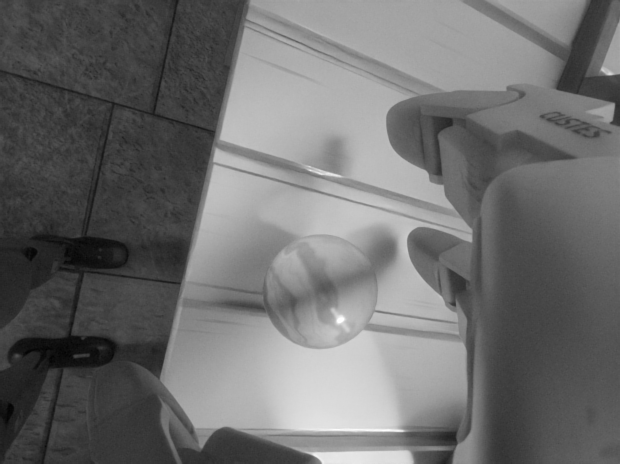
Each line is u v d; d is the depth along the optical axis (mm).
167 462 60
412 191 184
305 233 163
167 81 877
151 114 871
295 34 164
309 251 115
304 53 160
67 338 808
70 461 832
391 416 184
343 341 122
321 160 165
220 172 149
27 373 623
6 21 760
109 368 90
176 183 893
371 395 179
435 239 145
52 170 799
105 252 816
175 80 883
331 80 165
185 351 146
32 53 778
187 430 82
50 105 793
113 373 87
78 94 815
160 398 74
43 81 790
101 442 67
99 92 826
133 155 856
